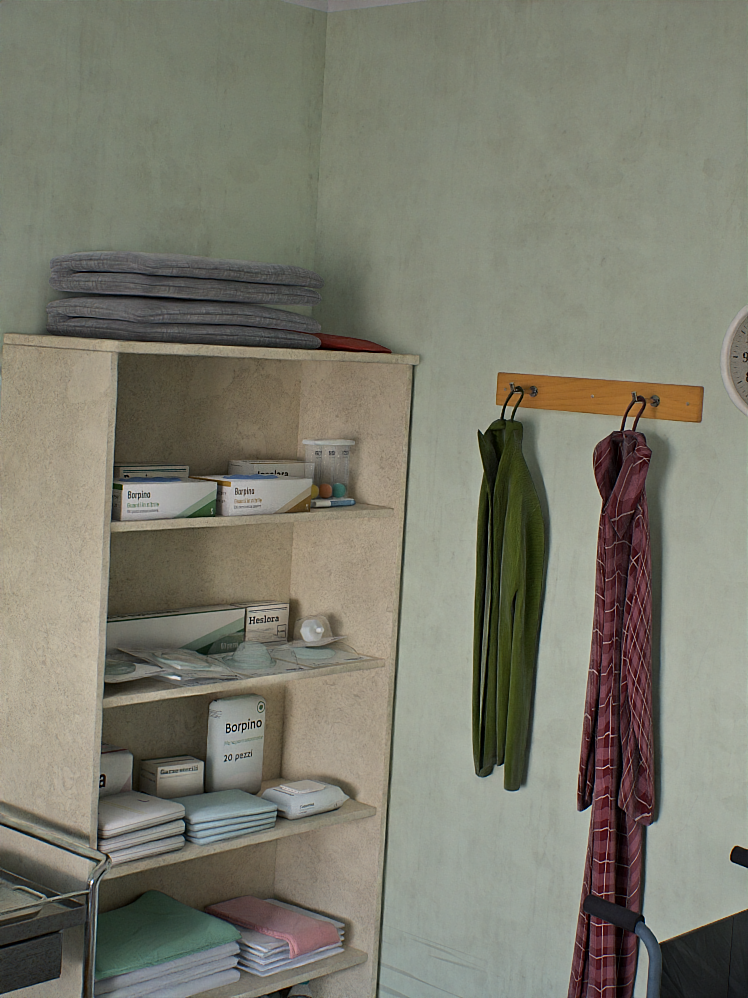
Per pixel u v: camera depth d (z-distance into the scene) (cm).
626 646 338.0
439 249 379.9
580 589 356.6
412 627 388.3
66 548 332.7
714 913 337.0
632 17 344.3
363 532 392.5
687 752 340.1
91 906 309.8
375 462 389.4
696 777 338.9
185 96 372.9
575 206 354.9
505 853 371.9
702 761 337.9
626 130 345.9
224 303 346.6
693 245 336.1
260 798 372.5
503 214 367.6
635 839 343.1
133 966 346.3
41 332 351.9
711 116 332.7
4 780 348.5
